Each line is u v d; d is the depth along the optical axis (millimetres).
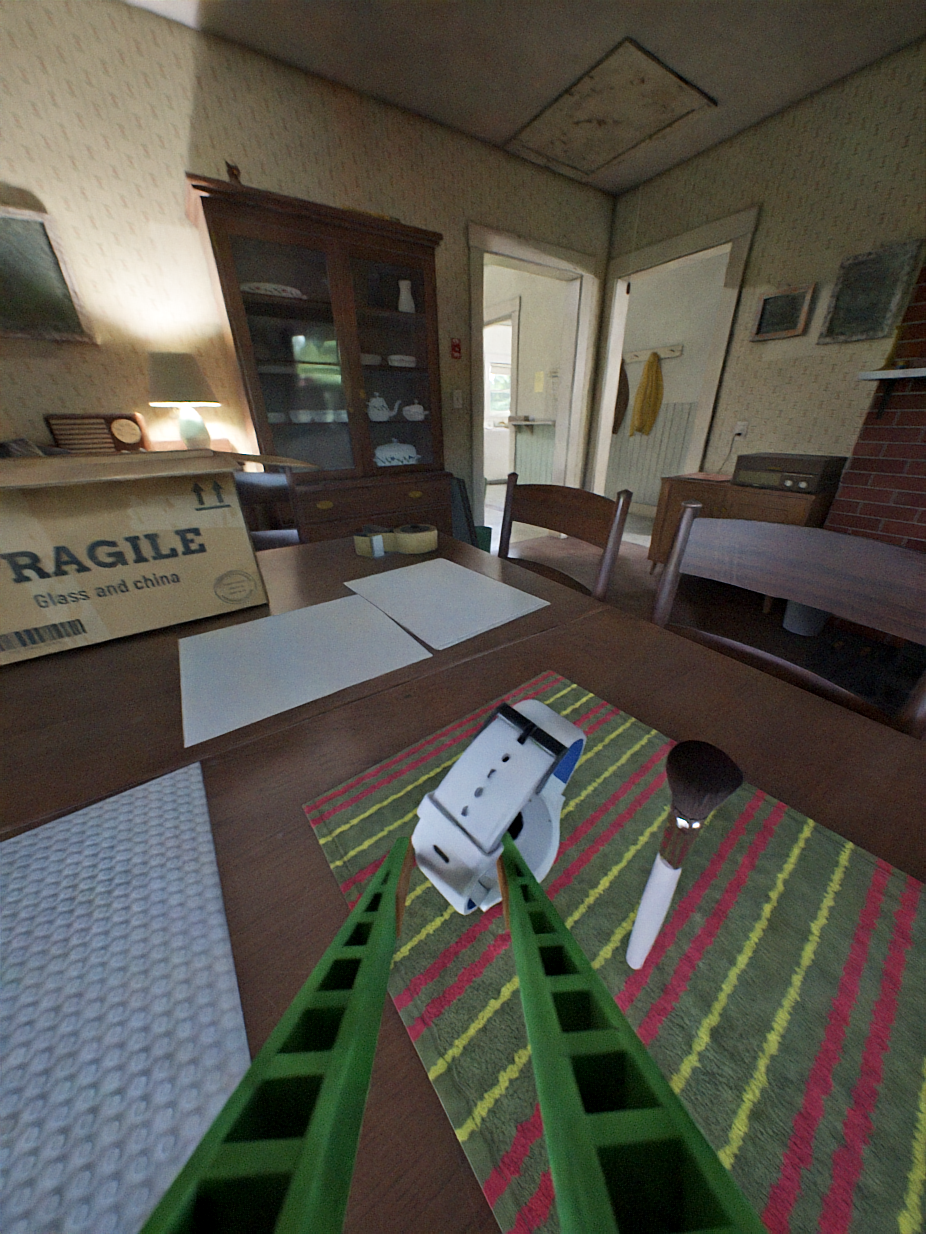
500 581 811
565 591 759
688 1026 210
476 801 110
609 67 1758
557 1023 62
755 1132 177
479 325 2629
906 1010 213
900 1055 198
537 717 130
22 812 338
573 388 3252
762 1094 188
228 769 379
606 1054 57
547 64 1760
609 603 2482
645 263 2779
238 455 732
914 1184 163
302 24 1556
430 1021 214
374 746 404
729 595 2569
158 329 1823
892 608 449
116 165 1578
